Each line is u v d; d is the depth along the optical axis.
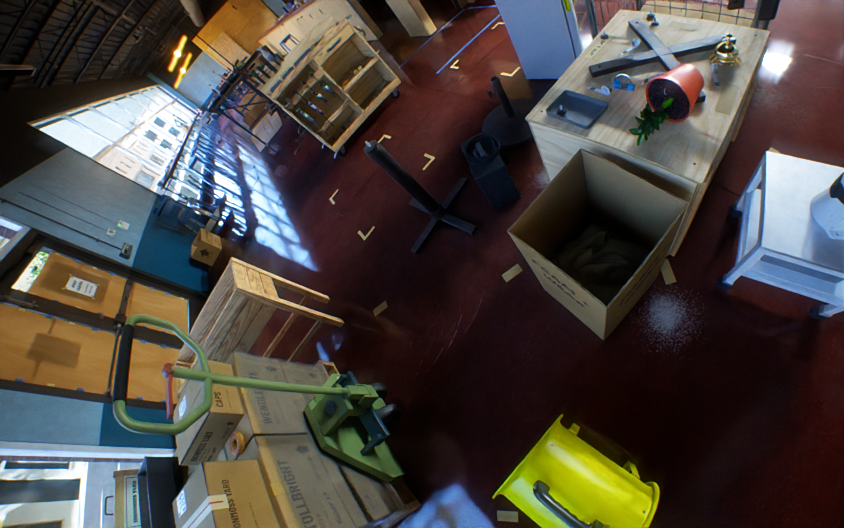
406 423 1.391
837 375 0.574
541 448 0.765
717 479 0.683
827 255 0.484
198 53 10.262
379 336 1.689
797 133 0.878
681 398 0.867
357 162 2.567
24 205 1.673
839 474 0.467
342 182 2.558
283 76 2.094
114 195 3.040
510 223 1.547
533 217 0.885
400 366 1.542
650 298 1.067
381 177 2.279
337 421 1.113
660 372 0.945
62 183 2.280
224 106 12.474
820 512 0.456
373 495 1.088
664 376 0.931
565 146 0.967
